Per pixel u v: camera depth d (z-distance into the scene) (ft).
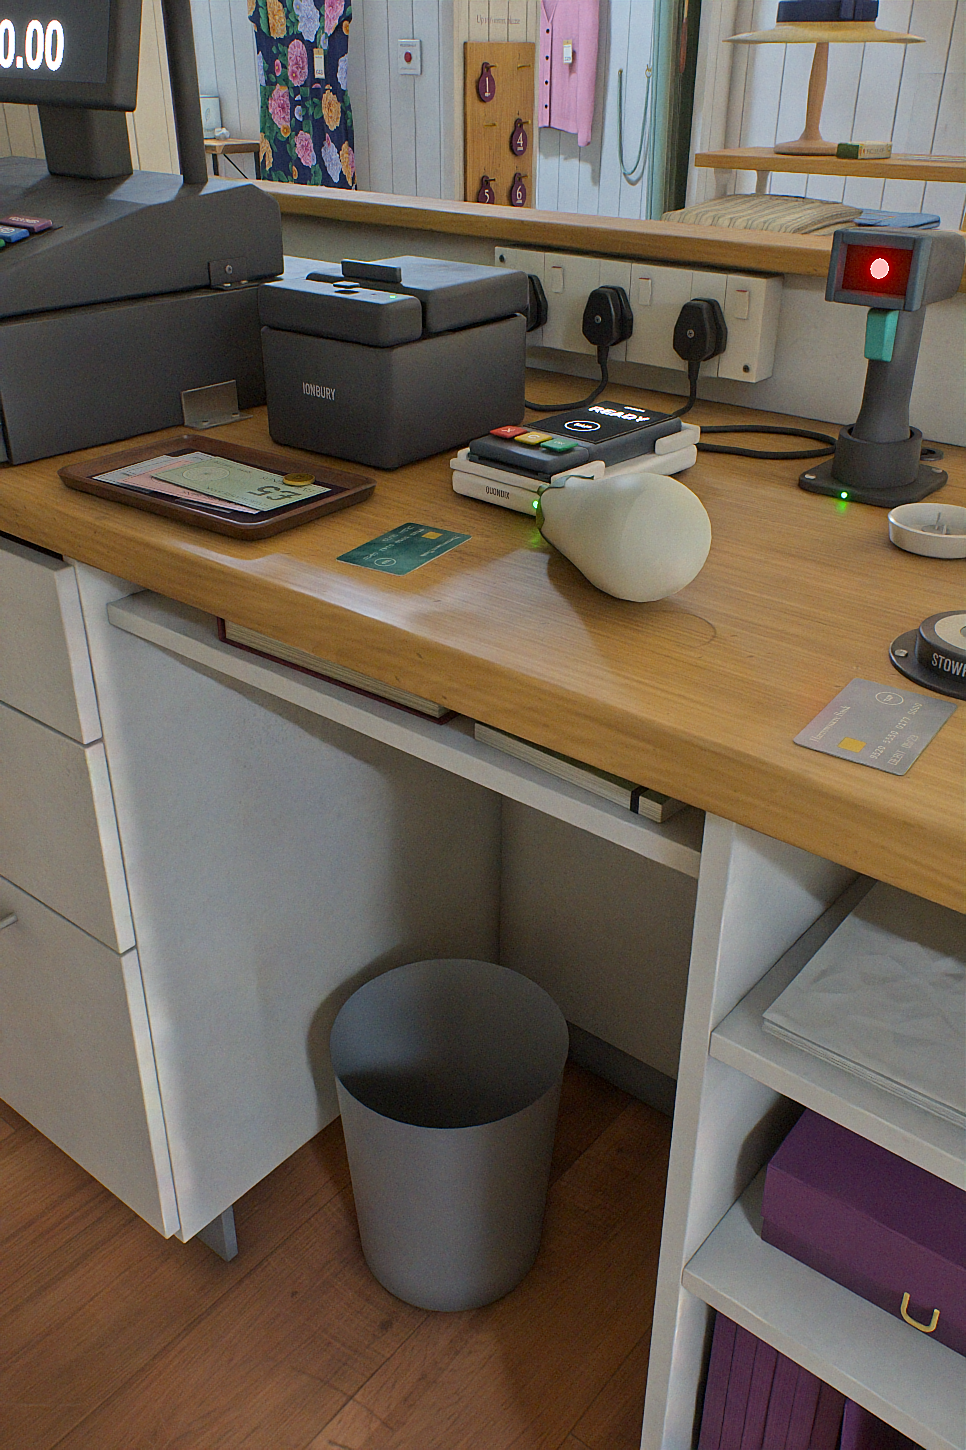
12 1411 4.117
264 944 4.201
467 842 5.004
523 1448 4.014
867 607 2.430
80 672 3.274
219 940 4.017
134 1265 4.595
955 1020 2.303
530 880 5.188
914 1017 2.308
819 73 7.814
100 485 2.925
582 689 2.107
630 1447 4.021
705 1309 2.866
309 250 4.703
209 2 13.191
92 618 3.243
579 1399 4.158
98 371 3.277
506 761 2.551
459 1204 4.104
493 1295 4.434
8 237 3.198
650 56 14.712
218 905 3.961
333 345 3.096
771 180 14.464
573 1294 4.499
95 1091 4.218
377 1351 4.300
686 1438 3.076
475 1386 4.193
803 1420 2.786
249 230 3.595
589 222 3.876
